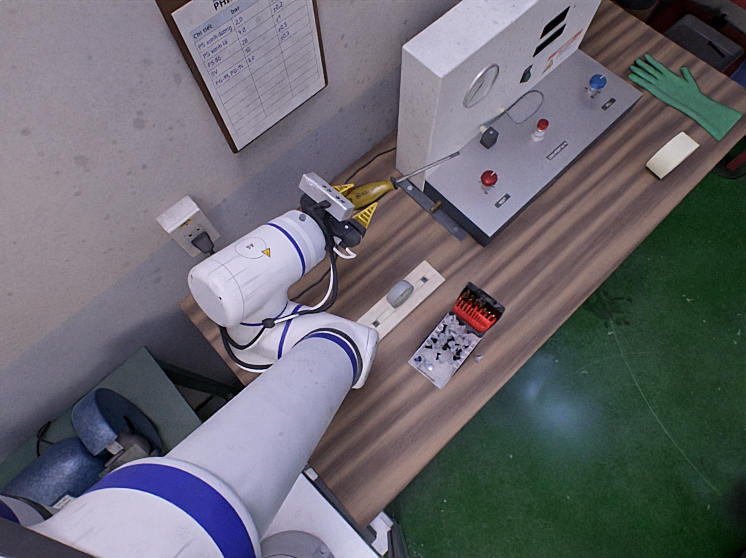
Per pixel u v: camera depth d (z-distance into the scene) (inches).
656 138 47.97
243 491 12.64
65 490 33.68
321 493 37.49
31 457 41.33
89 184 26.98
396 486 37.58
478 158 44.54
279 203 43.53
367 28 34.57
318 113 37.80
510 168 44.08
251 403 16.47
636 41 52.33
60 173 25.15
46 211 26.23
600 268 43.37
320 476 37.99
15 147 22.44
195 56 25.21
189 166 31.70
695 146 42.86
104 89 23.53
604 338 75.02
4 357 32.21
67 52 21.05
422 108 36.10
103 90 23.53
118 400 38.14
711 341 74.39
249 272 24.65
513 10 33.58
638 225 44.74
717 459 68.56
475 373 40.44
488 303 37.45
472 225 42.89
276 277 25.79
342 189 32.59
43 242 27.60
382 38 36.71
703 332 74.91
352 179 47.31
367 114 43.31
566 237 44.52
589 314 76.41
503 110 44.48
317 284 43.59
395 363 40.92
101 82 23.16
